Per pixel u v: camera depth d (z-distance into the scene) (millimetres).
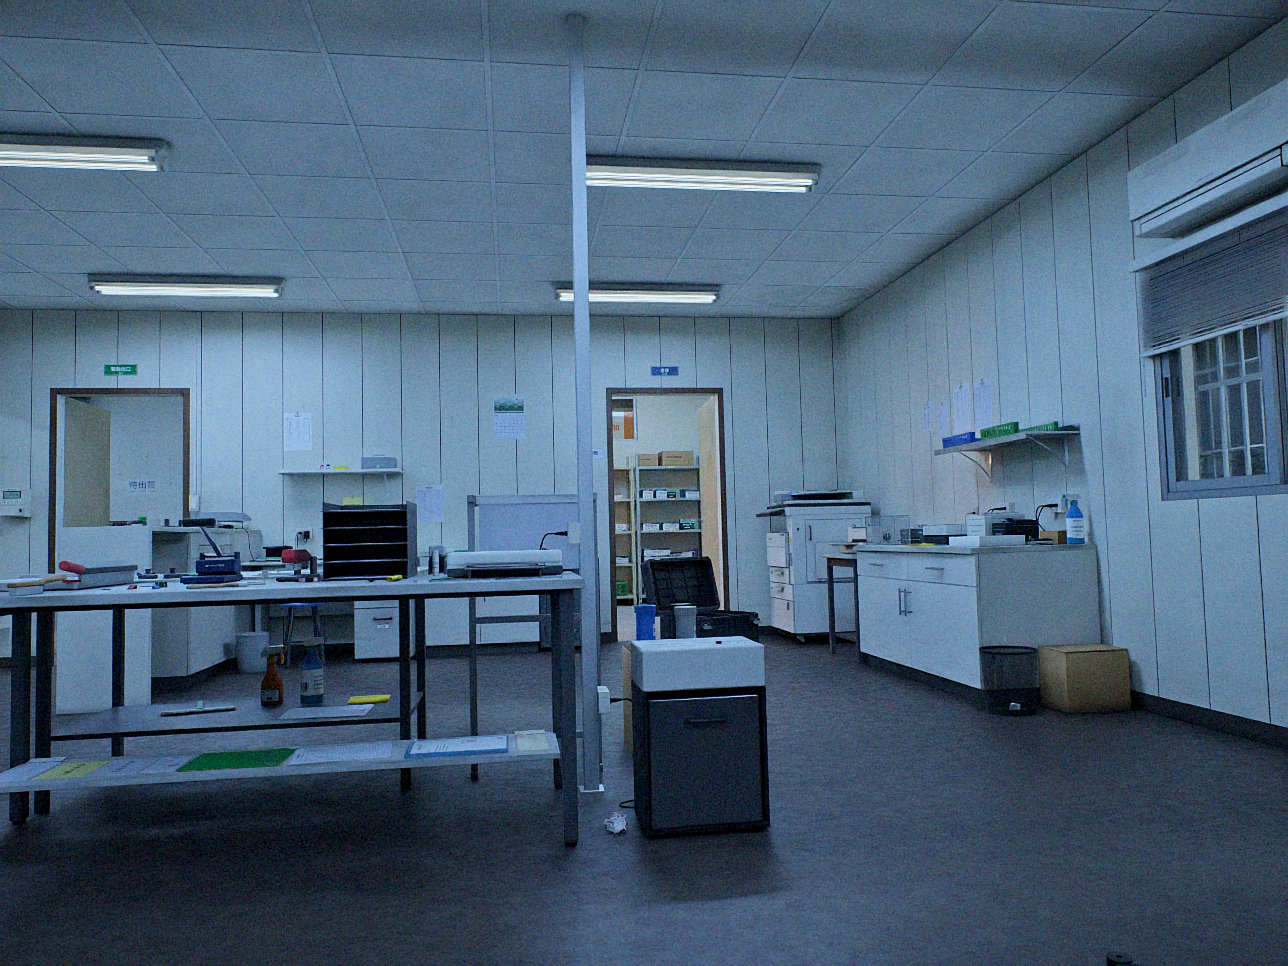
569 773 2537
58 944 1982
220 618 6137
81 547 4844
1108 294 4378
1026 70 3703
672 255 6024
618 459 11820
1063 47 3533
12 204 4852
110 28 3239
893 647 5341
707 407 8302
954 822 2652
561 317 7578
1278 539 3432
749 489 7732
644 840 2564
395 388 7340
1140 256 4153
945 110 4039
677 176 4462
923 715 4191
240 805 3014
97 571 2725
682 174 4565
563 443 7518
